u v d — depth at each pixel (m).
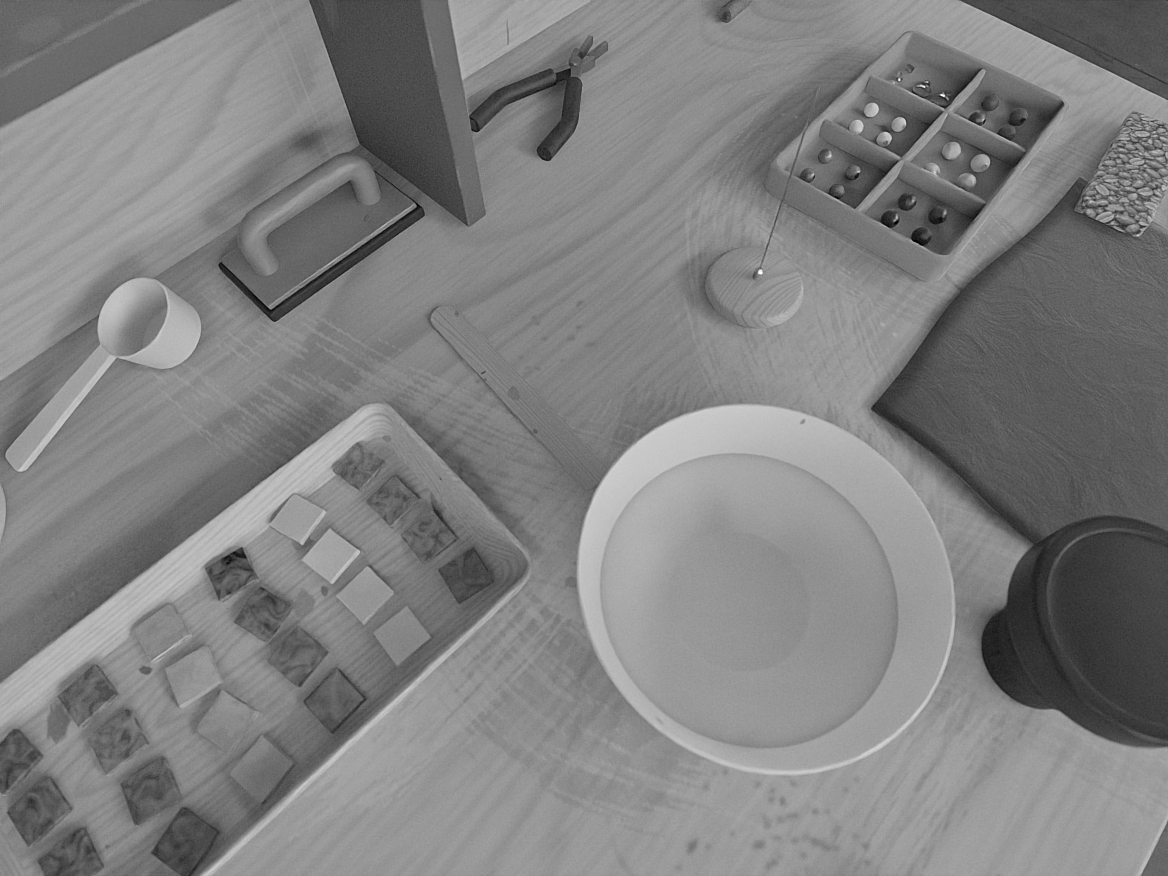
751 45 0.526
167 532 0.347
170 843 0.276
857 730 0.258
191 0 0.235
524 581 0.312
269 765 0.290
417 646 0.312
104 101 0.340
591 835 0.284
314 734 0.299
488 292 0.416
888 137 0.458
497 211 0.447
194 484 0.359
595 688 0.311
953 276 0.420
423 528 0.339
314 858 0.280
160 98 0.360
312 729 0.300
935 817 0.285
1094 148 0.473
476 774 0.295
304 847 0.282
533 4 0.512
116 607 0.312
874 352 0.394
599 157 0.469
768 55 0.520
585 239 0.435
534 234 0.437
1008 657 0.286
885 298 0.412
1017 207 0.446
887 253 0.419
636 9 0.549
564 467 0.360
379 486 0.353
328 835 0.284
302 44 0.400
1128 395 0.377
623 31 0.535
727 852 0.281
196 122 0.382
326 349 0.398
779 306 0.396
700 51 0.523
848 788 0.291
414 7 0.316
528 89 0.491
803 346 0.396
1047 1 1.835
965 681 0.311
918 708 0.245
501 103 0.485
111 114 0.347
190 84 0.367
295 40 0.395
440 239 0.436
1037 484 0.351
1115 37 1.762
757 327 0.399
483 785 0.293
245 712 0.300
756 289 0.400
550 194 0.453
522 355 0.395
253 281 0.406
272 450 0.368
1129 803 0.286
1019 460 0.357
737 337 0.399
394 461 0.360
